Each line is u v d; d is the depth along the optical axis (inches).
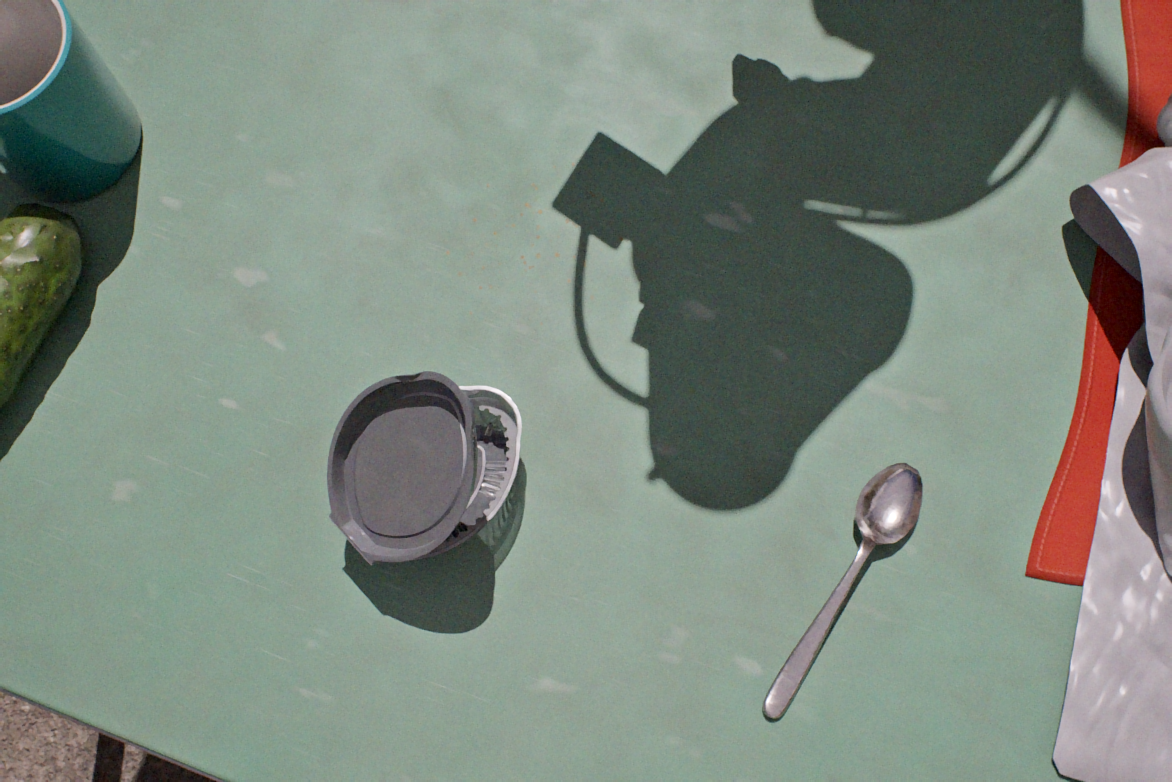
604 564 23.38
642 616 23.05
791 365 24.38
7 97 26.24
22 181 25.31
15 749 51.39
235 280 25.53
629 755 22.32
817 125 25.93
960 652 22.57
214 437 24.53
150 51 27.30
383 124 26.46
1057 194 25.19
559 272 25.22
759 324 24.67
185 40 27.34
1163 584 22.57
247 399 24.73
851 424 23.96
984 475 23.53
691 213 25.47
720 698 22.54
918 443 23.78
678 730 22.40
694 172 25.75
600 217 25.55
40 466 24.52
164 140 26.61
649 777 22.18
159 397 24.84
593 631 23.01
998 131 25.68
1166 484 21.96
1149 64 25.94
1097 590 22.65
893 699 22.38
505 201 25.76
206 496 24.17
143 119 26.79
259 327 25.19
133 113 26.19
